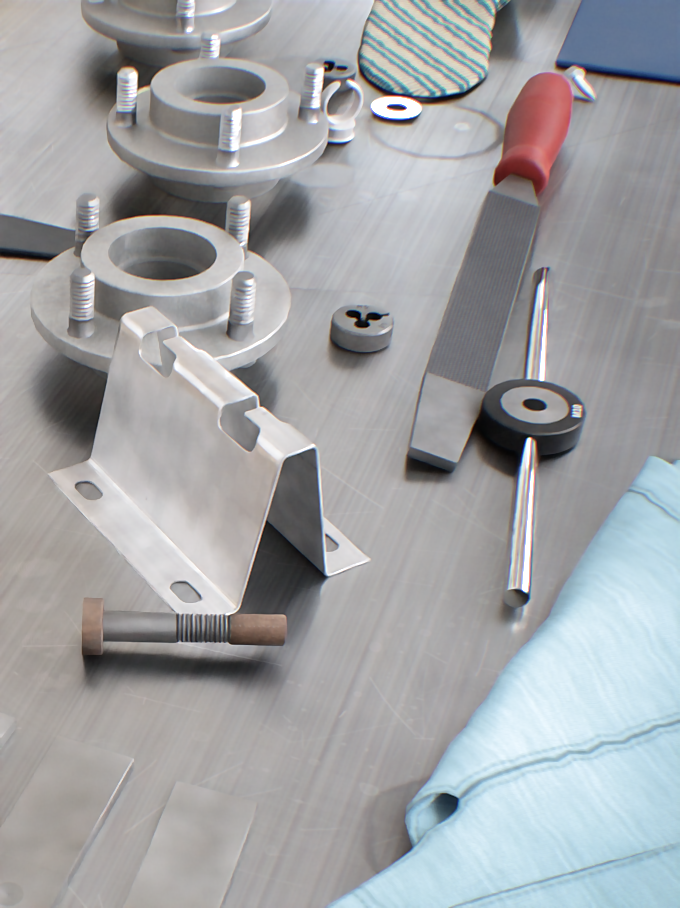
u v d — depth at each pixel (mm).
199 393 543
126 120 766
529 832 449
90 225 665
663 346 665
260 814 479
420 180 778
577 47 887
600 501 589
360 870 462
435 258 722
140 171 790
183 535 566
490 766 463
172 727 506
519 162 745
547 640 502
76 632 540
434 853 444
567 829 453
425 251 727
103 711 512
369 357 663
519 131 763
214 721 508
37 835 468
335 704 513
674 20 913
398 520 582
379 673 523
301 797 483
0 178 787
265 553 570
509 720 476
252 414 528
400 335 675
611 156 794
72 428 629
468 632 537
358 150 803
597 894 435
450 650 531
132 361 575
